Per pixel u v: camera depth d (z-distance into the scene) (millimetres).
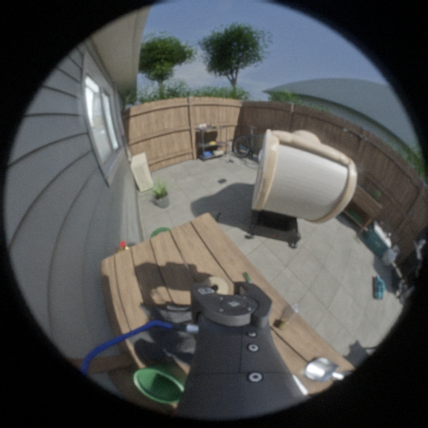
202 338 53
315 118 1501
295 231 1214
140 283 292
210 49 2777
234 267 347
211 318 72
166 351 134
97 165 611
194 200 1942
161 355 122
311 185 622
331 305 607
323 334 391
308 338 132
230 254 382
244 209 1769
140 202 1945
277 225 1272
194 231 454
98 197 575
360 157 1010
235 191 2105
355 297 506
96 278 281
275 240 1354
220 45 2407
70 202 265
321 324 495
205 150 3361
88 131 431
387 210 635
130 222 1130
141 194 2044
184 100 2128
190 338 170
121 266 324
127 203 1275
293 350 124
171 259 366
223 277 325
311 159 563
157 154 2661
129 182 1732
